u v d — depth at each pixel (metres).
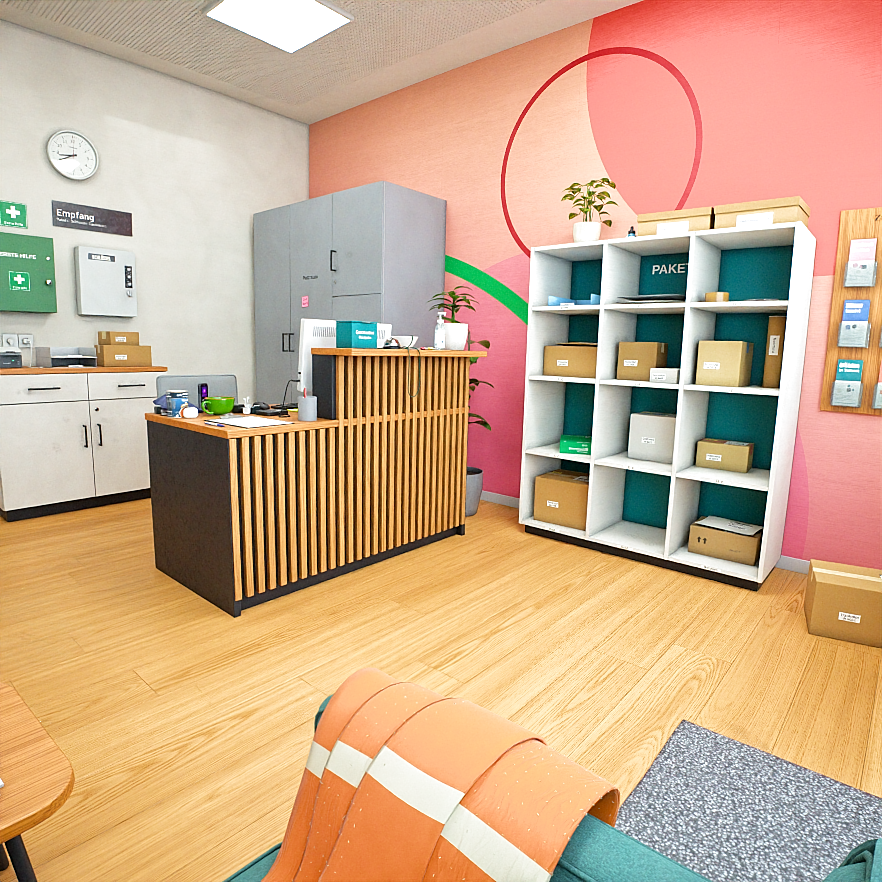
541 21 3.243
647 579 2.698
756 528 2.741
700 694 1.774
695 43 2.853
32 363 3.577
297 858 0.653
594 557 2.979
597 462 2.986
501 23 3.279
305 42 3.481
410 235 3.789
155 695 1.698
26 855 0.811
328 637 2.089
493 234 3.789
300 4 3.073
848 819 1.263
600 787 0.577
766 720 1.642
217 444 2.156
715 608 2.393
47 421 3.325
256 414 2.602
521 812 0.533
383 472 2.735
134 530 3.210
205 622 2.169
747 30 2.692
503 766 0.580
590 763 1.464
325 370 2.485
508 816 0.531
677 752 1.500
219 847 1.176
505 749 0.595
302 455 2.365
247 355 4.740
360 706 0.700
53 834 1.180
